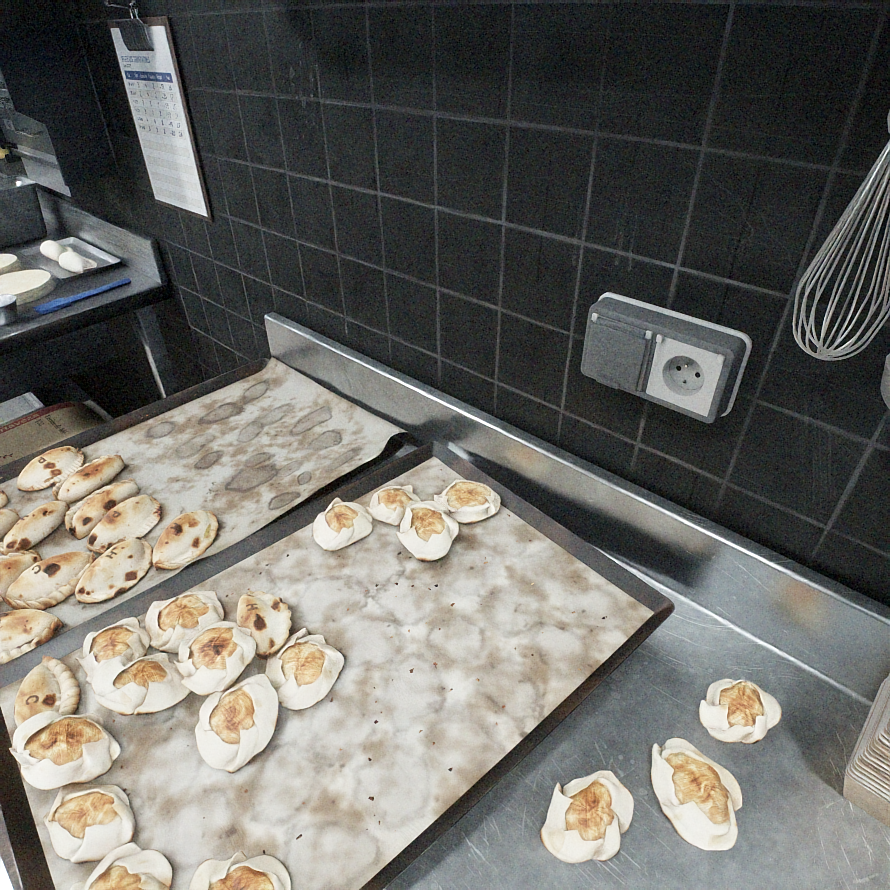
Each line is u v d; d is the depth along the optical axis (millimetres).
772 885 448
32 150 1315
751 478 581
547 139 563
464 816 496
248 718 515
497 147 604
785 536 584
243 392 1039
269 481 840
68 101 1135
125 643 585
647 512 658
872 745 444
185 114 966
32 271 1348
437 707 550
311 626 623
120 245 1397
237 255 1077
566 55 512
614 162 529
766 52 413
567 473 716
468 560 695
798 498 556
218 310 1237
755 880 452
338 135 754
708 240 505
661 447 638
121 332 1780
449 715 543
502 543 716
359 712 546
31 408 2193
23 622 623
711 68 442
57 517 768
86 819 453
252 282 1083
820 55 393
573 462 711
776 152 439
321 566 689
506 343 724
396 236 768
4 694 556
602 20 478
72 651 599
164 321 1484
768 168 448
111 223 1383
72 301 1250
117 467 856
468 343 769
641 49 469
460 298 742
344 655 595
